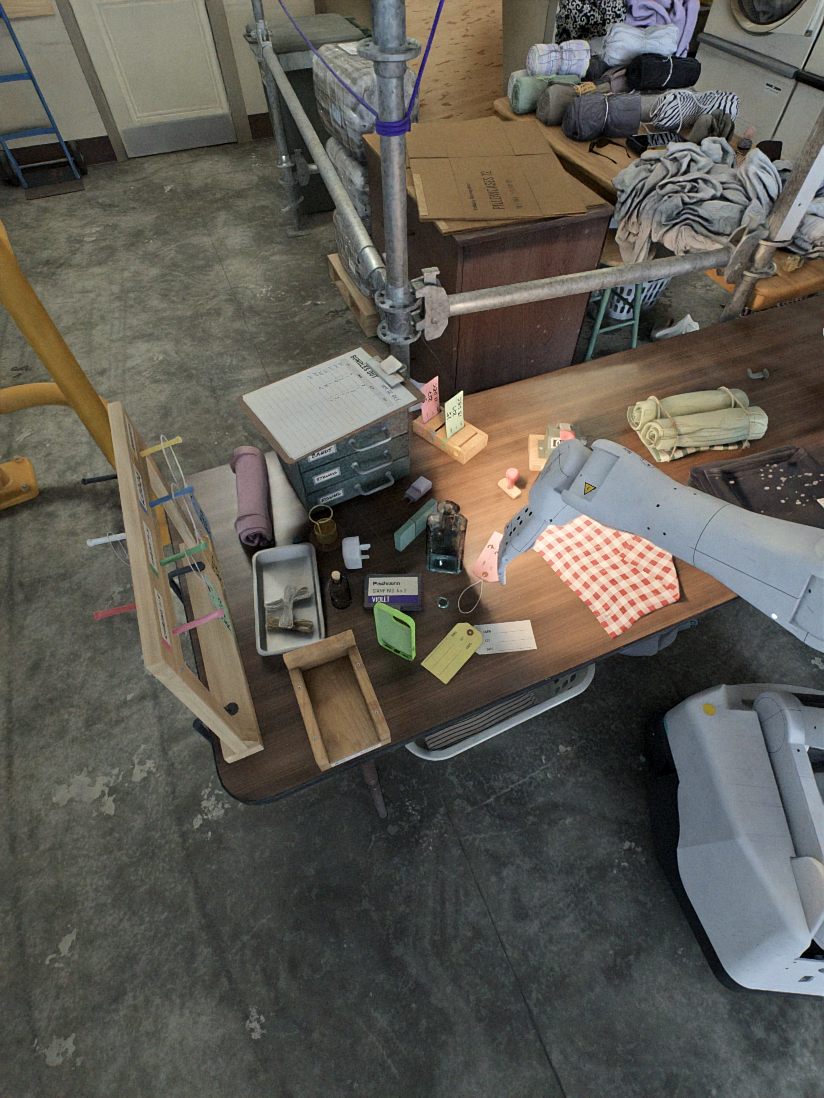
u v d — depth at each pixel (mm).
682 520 611
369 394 1102
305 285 3090
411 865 1457
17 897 1415
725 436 1252
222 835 1497
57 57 3541
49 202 3675
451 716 943
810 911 1067
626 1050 1247
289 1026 1270
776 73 3501
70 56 3560
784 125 3556
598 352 2739
